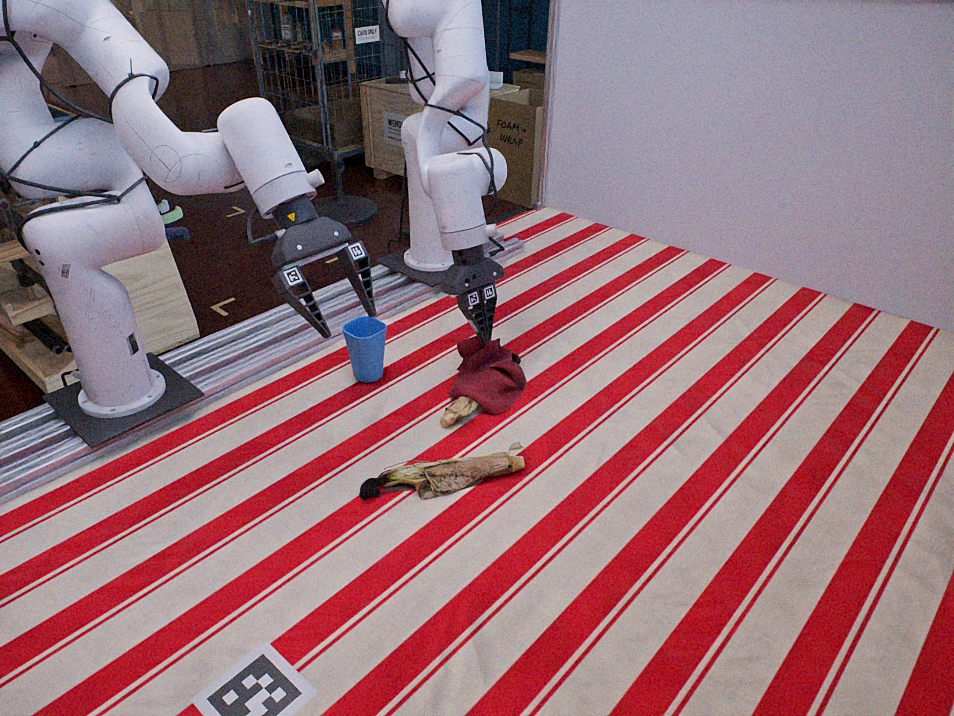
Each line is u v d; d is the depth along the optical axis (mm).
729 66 1424
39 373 2371
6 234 2753
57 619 790
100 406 1051
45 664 743
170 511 932
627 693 719
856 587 834
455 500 953
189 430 1077
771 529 912
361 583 835
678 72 1501
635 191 1689
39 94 943
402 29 1069
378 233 3904
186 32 7834
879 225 1352
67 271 919
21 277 2559
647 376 1209
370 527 910
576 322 1366
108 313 979
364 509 938
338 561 863
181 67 7918
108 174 965
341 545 884
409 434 1072
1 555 867
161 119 814
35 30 828
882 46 1234
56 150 918
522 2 5980
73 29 854
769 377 1209
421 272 1468
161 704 707
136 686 723
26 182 905
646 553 876
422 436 1068
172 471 998
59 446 997
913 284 1353
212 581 836
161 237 992
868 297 1420
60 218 904
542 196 1866
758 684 729
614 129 1661
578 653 758
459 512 934
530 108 3941
